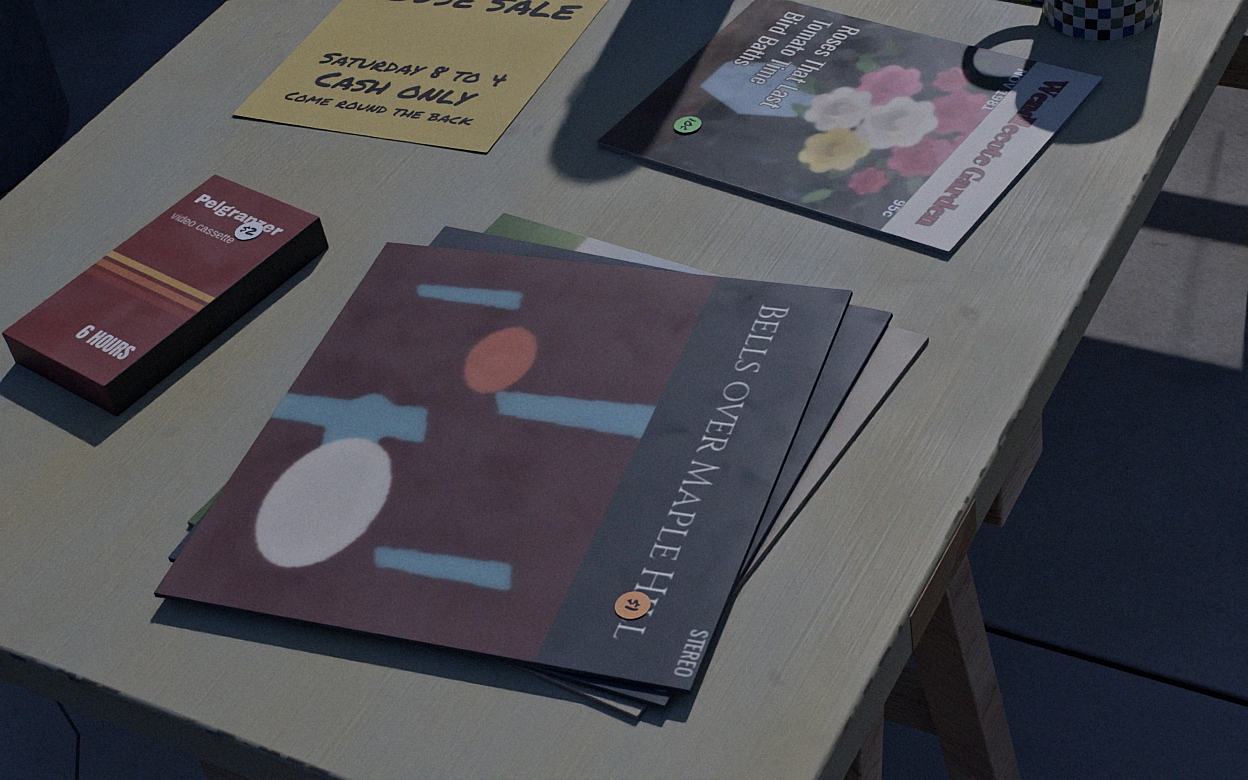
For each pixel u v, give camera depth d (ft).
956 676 4.843
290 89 4.880
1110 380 7.269
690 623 3.360
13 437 4.057
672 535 3.519
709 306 3.969
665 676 3.283
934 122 4.354
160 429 4.005
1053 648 6.416
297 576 3.585
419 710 3.358
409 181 4.517
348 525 3.663
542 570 3.504
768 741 3.199
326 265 4.329
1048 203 4.107
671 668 3.294
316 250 4.347
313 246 4.336
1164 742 6.064
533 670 3.366
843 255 4.084
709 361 3.847
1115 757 6.052
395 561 3.575
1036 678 6.320
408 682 3.408
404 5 5.100
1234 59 7.196
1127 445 7.013
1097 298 3.985
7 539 3.831
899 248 4.073
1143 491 6.840
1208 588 6.481
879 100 4.448
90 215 4.613
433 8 5.066
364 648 3.482
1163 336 7.399
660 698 3.267
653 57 4.744
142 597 3.658
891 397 3.749
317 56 4.978
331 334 4.087
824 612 3.382
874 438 3.675
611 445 3.714
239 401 4.032
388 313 4.110
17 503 3.905
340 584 3.554
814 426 3.687
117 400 4.039
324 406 3.922
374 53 4.947
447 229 4.316
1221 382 7.173
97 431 4.031
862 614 3.366
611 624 3.386
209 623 3.583
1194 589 6.487
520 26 4.936
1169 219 7.893
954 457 3.607
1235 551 6.579
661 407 3.771
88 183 4.714
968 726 5.063
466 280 4.152
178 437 3.978
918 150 4.287
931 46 4.574
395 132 4.670
